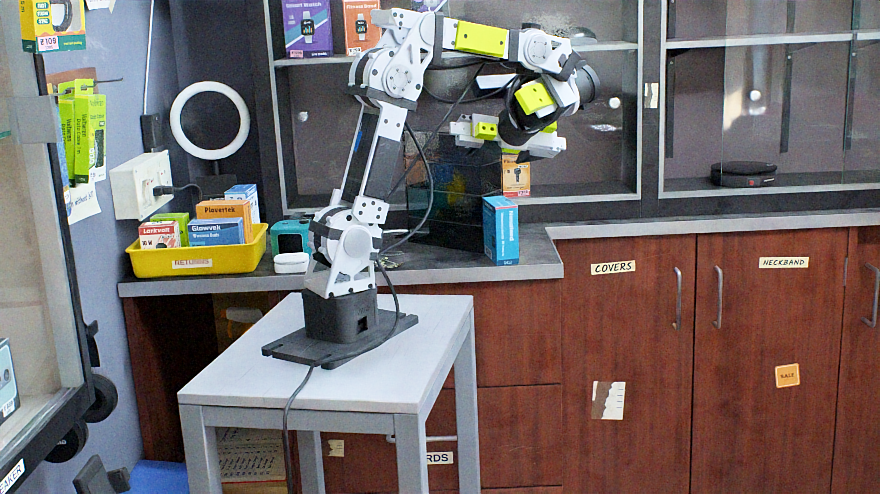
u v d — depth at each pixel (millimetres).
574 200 1889
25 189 1033
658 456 2006
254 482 1784
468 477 1541
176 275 1629
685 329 1931
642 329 1931
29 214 1003
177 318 1889
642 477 2020
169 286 1610
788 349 1942
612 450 2003
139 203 1617
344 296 1263
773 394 1968
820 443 1998
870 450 2047
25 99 978
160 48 1927
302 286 1609
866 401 2016
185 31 2018
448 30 1277
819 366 1952
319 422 1131
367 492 1736
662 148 1861
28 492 1254
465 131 1498
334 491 1729
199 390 1160
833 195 1887
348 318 1262
